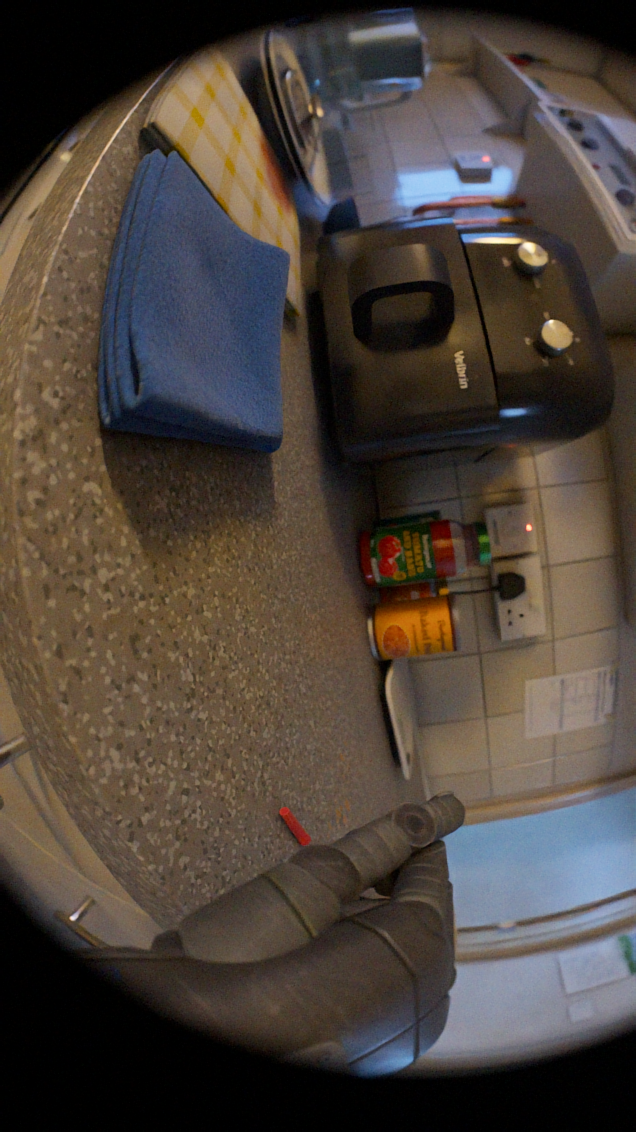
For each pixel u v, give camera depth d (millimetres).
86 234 53
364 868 69
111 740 65
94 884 103
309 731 199
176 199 76
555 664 644
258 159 147
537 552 629
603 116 259
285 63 122
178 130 62
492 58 363
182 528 118
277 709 167
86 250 56
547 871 1060
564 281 260
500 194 522
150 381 76
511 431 314
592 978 502
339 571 334
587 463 611
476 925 860
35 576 53
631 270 358
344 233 266
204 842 83
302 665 212
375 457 311
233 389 142
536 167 396
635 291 413
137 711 78
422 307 273
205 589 128
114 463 84
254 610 166
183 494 121
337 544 341
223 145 100
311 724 204
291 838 138
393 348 279
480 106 528
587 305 269
